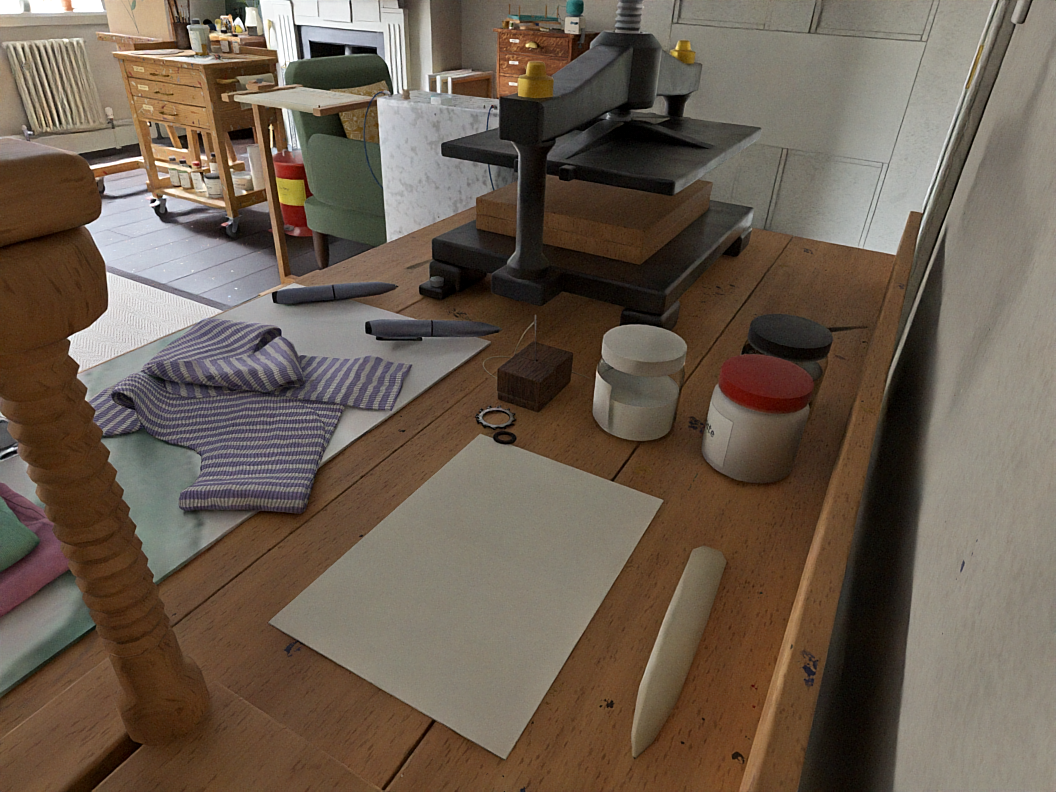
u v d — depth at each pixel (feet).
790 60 5.658
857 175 5.769
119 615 0.786
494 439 1.680
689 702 1.094
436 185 7.448
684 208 2.534
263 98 7.738
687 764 1.006
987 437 0.906
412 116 7.184
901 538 1.342
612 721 1.060
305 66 9.070
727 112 6.110
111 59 15.994
